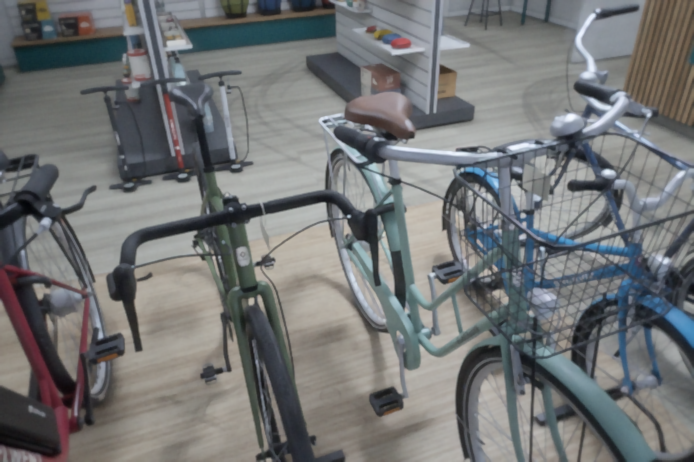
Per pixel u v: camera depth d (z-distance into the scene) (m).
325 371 1.932
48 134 4.200
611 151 3.658
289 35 6.509
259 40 6.416
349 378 1.901
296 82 5.146
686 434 1.670
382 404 1.638
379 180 1.694
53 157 3.825
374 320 2.046
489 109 4.396
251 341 1.444
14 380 1.933
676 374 2.002
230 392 1.862
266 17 6.311
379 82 4.062
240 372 1.938
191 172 3.533
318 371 1.932
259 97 4.804
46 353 1.425
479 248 2.124
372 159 0.889
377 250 1.019
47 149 3.950
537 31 6.642
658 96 3.926
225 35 6.253
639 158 3.556
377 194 1.671
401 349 1.645
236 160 3.696
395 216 1.655
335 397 1.832
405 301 1.743
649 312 1.444
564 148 0.973
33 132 4.245
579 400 0.947
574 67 5.323
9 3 5.656
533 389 0.977
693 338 1.328
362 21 4.786
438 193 3.225
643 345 2.131
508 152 0.930
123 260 0.967
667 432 1.678
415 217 2.808
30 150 3.944
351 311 2.201
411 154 0.876
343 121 1.909
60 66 5.819
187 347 2.052
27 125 4.380
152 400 1.841
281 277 2.406
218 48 6.299
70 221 3.065
